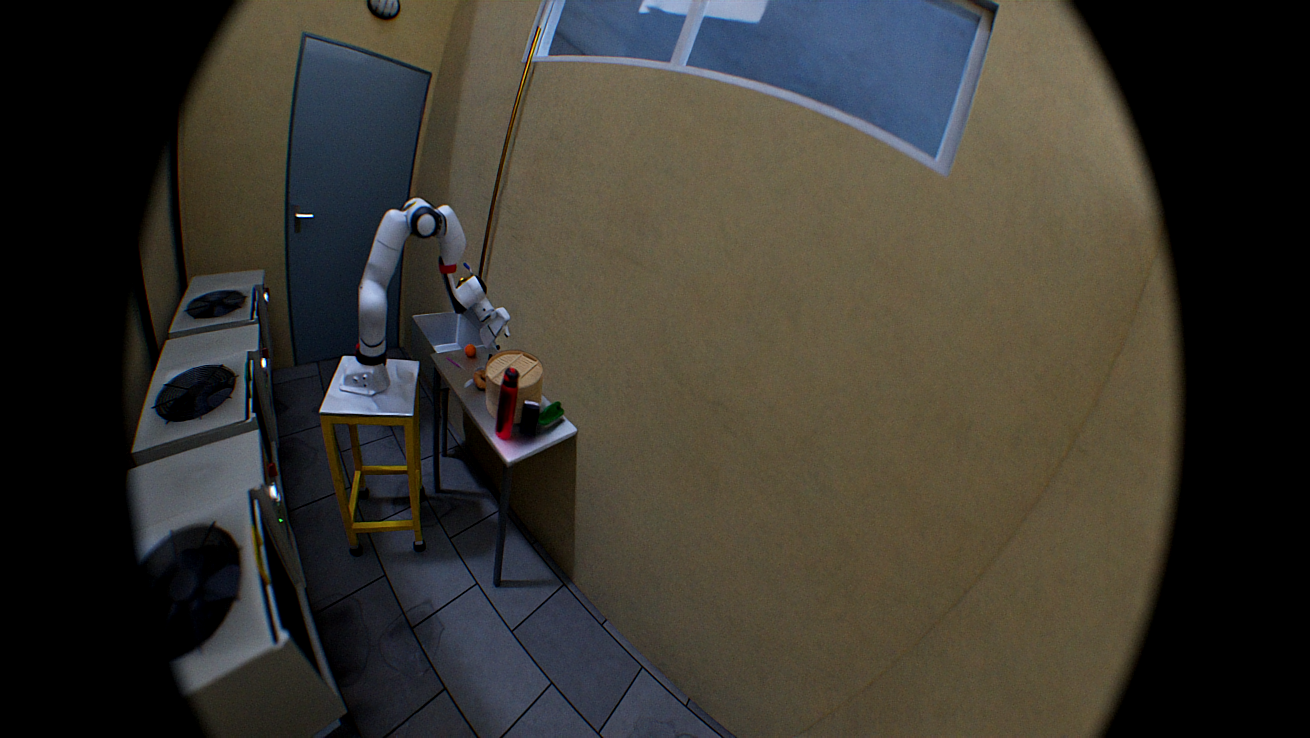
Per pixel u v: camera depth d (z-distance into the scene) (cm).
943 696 57.2
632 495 135.2
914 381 74.5
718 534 116.4
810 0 99.0
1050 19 28.9
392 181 188.8
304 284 161.0
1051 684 29.5
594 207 120.3
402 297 241.2
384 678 89.9
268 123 96.2
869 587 88.7
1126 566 23.2
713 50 180.6
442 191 184.3
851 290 80.1
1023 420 57.6
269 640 35.5
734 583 116.2
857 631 92.4
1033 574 48.1
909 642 82.2
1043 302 50.4
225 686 24.6
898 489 80.7
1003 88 44.1
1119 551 26.0
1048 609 39.1
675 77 93.2
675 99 95.0
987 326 60.8
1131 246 30.8
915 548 79.3
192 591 27.4
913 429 76.3
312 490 125.6
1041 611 40.9
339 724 55.3
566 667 132.8
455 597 133.5
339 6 95.3
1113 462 33.7
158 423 37.6
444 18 152.8
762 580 109.7
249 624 34.2
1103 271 37.8
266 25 66.8
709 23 152.3
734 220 94.0
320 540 111.8
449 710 95.2
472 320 177.6
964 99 52.9
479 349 161.0
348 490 139.9
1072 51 28.0
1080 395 46.5
